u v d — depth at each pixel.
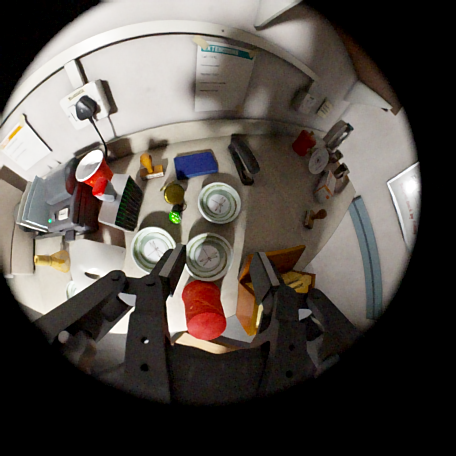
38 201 0.111
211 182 0.298
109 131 0.231
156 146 0.334
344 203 0.328
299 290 0.128
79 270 0.118
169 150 0.335
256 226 0.258
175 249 0.076
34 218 0.091
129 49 0.088
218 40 0.115
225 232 0.247
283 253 0.179
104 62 0.086
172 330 0.135
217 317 0.090
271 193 0.302
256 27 0.079
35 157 0.112
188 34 0.095
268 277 0.052
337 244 0.580
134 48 0.091
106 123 0.208
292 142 0.445
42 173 0.167
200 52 0.134
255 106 0.310
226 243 0.216
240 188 0.298
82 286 0.107
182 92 0.223
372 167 0.258
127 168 0.295
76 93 0.088
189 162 0.303
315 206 0.299
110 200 0.157
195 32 0.089
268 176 0.327
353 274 0.345
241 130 0.381
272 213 0.275
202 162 0.307
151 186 0.278
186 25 0.071
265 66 0.178
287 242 0.243
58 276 0.118
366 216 0.322
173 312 0.158
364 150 0.291
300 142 0.369
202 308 0.101
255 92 0.259
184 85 0.207
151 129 0.275
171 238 0.210
